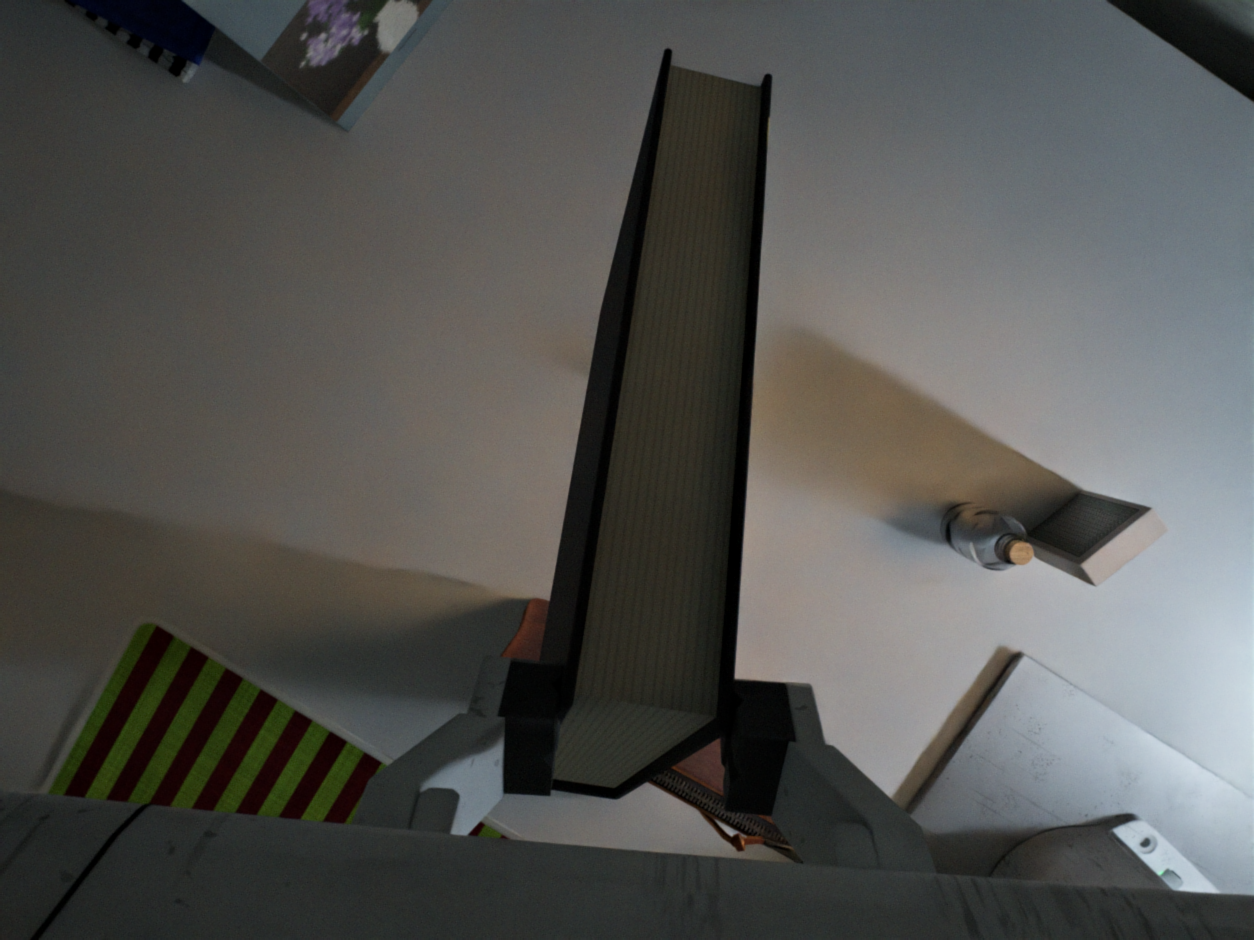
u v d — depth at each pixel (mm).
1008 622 644
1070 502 628
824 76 602
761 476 636
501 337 629
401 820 116
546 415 635
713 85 225
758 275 194
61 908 92
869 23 597
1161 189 605
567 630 160
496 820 672
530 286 624
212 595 657
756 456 634
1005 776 649
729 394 181
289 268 627
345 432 640
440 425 638
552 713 140
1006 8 594
